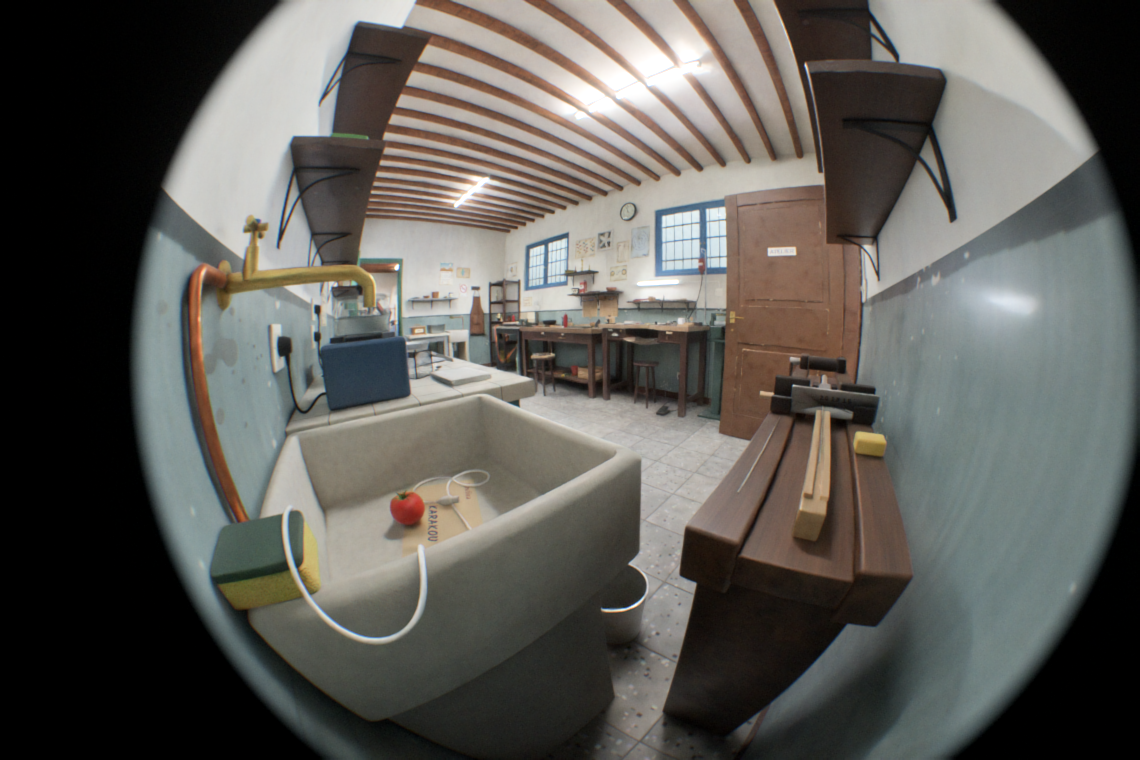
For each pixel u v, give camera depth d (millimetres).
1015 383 87
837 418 456
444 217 3922
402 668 84
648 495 1592
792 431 436
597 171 3163
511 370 5285
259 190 95
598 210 3950
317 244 562
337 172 277
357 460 328
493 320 5547
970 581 70
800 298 1917
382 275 7225
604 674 389
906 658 83
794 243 1878
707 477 1777
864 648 168
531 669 236
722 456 2063
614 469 301
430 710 98
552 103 1756
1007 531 56
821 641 192
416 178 2499
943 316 231
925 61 81
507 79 1348
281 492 126
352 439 324
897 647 108
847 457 326
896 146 218
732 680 266
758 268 2097
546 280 4831
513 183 3179
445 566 142
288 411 277
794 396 491
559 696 276
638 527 346
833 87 167
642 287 3683
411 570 123
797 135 1922
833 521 209
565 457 392
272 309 222
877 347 640
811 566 163
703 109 1865
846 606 135
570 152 2647
